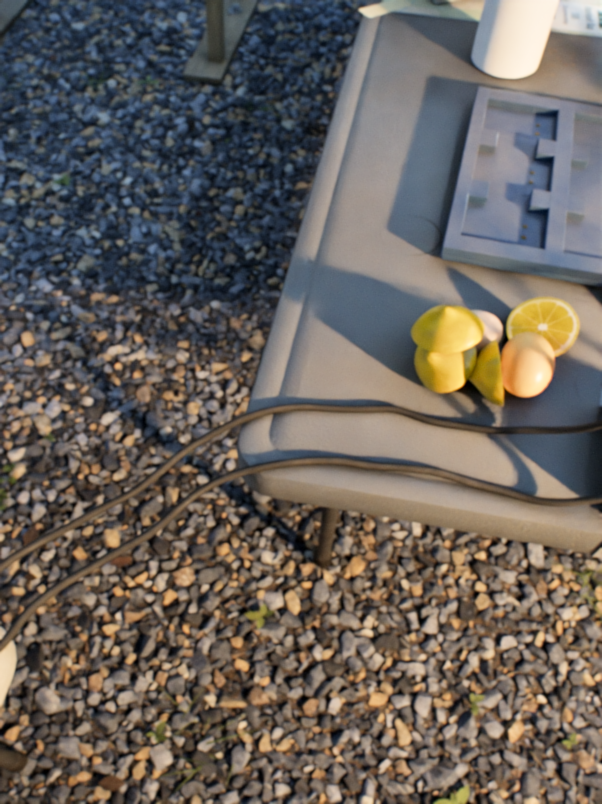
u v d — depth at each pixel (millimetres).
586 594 1252
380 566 1272
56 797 1057
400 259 686
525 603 1244
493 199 720
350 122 803
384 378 606
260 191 1824
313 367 610
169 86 2056
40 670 1163
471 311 580
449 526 569
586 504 529
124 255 1682
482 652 1201
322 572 1261
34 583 1244
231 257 1686
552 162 748
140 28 2213
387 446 569
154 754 1093
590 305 660
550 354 578
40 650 1172
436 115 814
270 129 1972
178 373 1500
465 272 679
